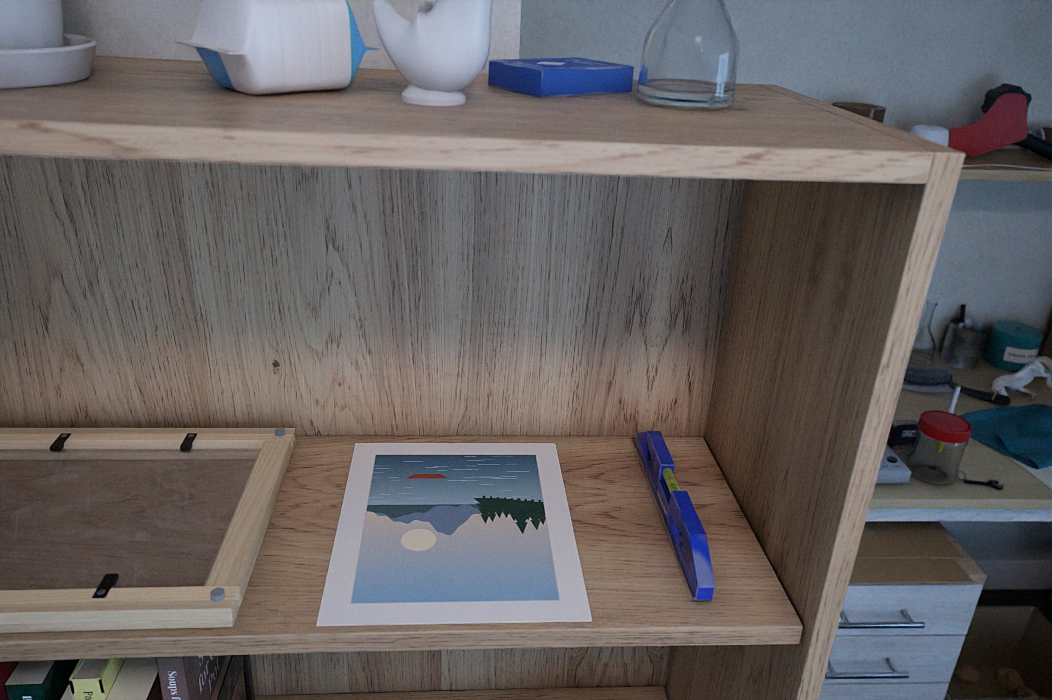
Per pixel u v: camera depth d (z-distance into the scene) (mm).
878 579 1569
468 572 656
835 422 576
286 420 828
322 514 717
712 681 838
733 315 786
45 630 581
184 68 642
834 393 578
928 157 464
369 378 815
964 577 1588
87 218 730
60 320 767
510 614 616
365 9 698
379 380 817
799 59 1763
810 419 616
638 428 862
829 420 585
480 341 807
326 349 799
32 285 752
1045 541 2375
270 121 456
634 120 520
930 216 478
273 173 725
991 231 1961
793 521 644
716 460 831
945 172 468
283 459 761
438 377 820
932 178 469
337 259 761
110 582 602
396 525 707
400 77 661
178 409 814
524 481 776
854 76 1786
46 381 792
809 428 617
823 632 610
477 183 741
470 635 601
